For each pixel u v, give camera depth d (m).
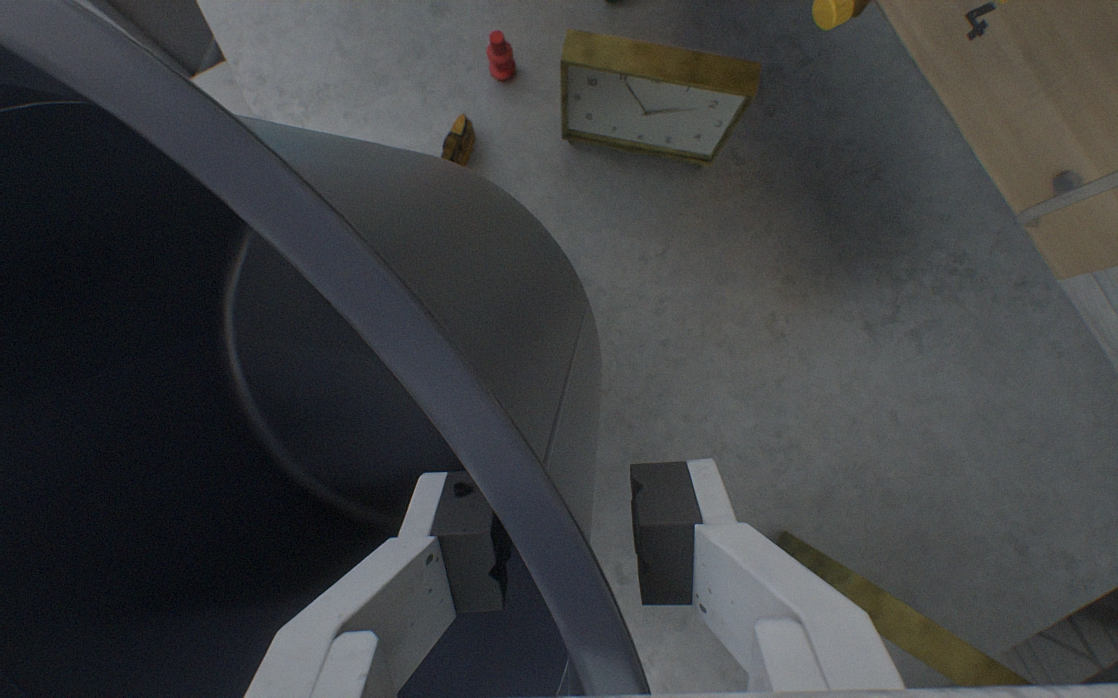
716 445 0.552
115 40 0.066
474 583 0.093
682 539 0.088
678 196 0.579
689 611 0.537
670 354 0.562
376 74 0.601
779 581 0.075
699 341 0.563
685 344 0.563
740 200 0.577
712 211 0.576
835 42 0.592
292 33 0.608
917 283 0.563
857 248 0.569
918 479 0.544
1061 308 0.557
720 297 0.567
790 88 0.588
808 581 0.074
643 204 0.579
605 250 0.575
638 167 0.583
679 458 0.552
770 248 0.571
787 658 0.065
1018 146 0.378
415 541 0.088
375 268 0.068
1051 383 0.550
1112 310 0.525
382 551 0.086
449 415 0.073
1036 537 0.536
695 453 0.552
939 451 0.546
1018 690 0.054
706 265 0.571
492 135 0.591
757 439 0.552
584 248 0.576
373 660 0.070
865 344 0.558
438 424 0.074
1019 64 0.351
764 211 0.575
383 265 0.069
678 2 0.601
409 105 0.596
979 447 0.545
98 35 0.066
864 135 0.581
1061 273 0.395
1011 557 0.534
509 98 0.594
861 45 0.591
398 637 0.084
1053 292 0.559
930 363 0.555
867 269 0.566
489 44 0.567
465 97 0.596
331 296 0.071
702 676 0.530
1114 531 0.534
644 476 0.097
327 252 0.069
